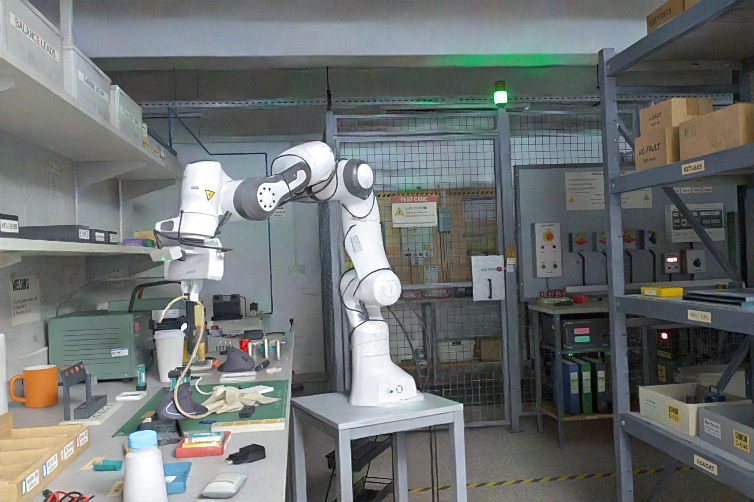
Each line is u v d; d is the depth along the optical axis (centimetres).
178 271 155.6
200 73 671.2
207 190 153.3
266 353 236.9
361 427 178.5
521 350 650.2
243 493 101.2
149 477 93.6
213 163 155.4
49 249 140.5
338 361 452.0
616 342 262.5
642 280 474.5
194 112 531.1
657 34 224.5
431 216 460.7
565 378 433.3
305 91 682.7
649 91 266.1
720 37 238.0
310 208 682.3
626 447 262.6
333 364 528.8
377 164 690.4
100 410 158.4
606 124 262.8
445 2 445.4
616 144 263.2
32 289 194.9
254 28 431.3
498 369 701.4
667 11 242.7
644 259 474.8
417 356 670.3
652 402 249.1
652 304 234.6
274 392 175.2
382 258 195.9
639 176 240.0
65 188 235.6
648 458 395.8
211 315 670.4
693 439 222.9
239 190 154.5
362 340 195.9
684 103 236.6
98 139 203.9
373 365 195.5
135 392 179.0
